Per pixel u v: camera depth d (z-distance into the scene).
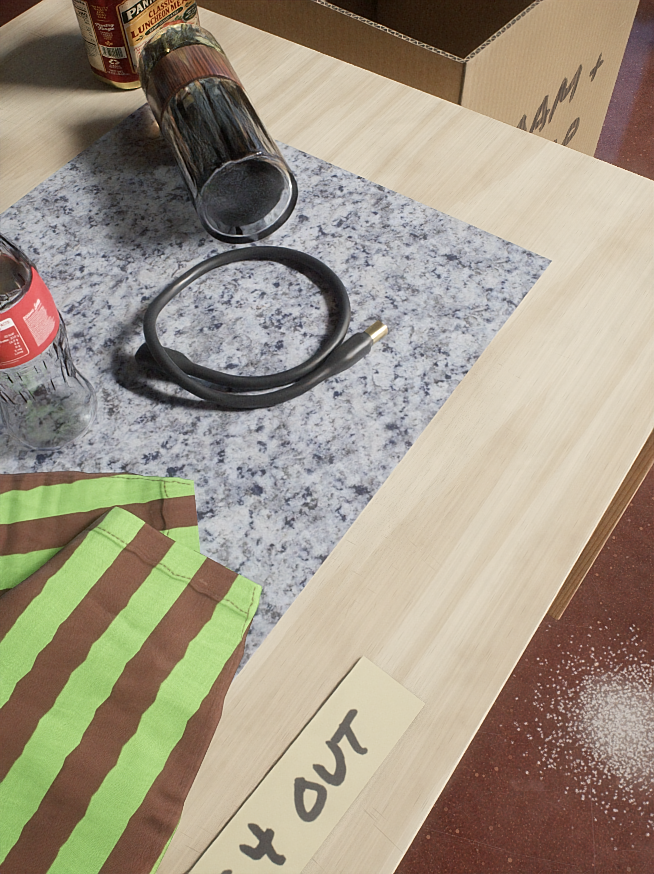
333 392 0.467
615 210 0.546
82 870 0.335
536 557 0.410
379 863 0.336
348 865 0.336
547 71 0.777
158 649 0.374
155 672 0.368
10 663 0.368
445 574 0.406
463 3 1.013
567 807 0.893
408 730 0.365
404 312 0.499
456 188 0.562
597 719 0.944
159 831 0.342
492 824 0.886
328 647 0.387
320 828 0.343
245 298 0.509
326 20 0.704
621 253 0.524
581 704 0.954
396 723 0.366
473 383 0.470
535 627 0.390
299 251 0.520
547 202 0.552
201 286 0.515
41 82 0.645
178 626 0.384
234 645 0.383
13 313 0.365
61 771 0.350
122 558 0.401
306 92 0.628
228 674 0.374
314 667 0.382
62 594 0.385
